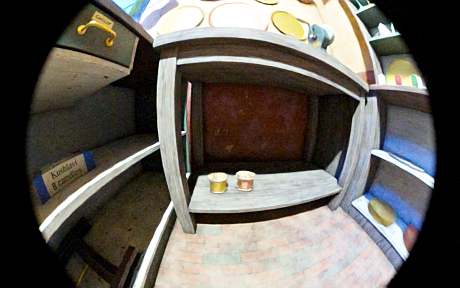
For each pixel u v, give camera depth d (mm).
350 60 442
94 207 282
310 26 264
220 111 772
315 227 434
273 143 862
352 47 342
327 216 480
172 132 314
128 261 143
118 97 486
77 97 129
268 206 425
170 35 200
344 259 188
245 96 750
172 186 367
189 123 782
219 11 490
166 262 281
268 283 220
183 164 391
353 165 409
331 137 660
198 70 464
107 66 109
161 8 393
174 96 288
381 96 222
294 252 332
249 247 394
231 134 824
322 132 756
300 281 192
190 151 842
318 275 185
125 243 231
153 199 526
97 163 192
